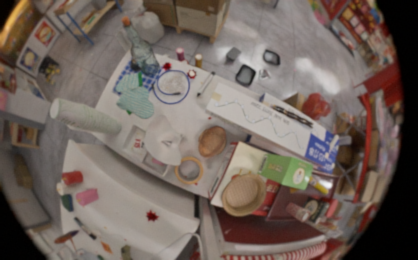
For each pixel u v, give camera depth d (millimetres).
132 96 551
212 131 523
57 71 1352
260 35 1500
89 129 348
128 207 332
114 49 1460
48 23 1170
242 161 399
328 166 414
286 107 488
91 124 340
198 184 483
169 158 454
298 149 388
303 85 1337
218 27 1318
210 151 508
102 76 1370
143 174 558
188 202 466
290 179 243
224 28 1512
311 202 306
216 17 1076
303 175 243
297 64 1408
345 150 926
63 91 1343
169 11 1183
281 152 447
